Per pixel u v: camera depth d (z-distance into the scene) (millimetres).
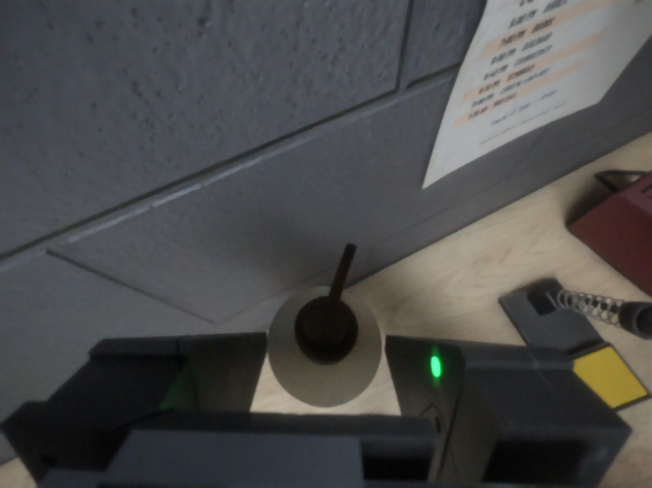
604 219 380
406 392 114
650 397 311
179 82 105
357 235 294
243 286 268
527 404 57
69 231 135
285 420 50
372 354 152
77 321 194
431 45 143
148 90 102
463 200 356
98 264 160
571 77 227
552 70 208
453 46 150
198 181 145
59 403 53
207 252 198
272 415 51
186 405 67
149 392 59
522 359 65
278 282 299
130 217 144
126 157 118
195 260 200
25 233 125
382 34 126
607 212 372
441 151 226
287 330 154
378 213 274
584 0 163
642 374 343
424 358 93
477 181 325
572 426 53
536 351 68
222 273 231
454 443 72
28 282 148
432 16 130
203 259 203
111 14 83
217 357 85
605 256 403
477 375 64
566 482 59
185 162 133
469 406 65
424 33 135
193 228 172
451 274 423
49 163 107
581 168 488
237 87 116
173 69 101
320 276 343
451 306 401
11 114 90
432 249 444
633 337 362
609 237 385
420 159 228
